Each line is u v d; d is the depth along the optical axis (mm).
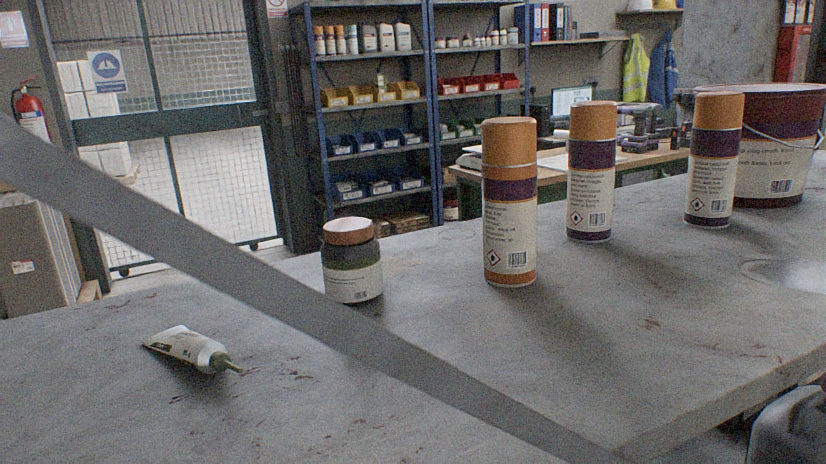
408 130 4349
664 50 5541
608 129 722
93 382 504
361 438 405
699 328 523
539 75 5017
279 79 4003
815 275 617
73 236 3642
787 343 485
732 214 854
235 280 220
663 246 741
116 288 3928
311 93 4135
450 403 290
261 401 459
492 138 599
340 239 601
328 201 3952
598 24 5163
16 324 639
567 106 4951
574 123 738
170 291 707
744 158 856
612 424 400
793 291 583
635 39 5301
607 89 5427
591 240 771
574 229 780
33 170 179
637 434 387
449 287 660
